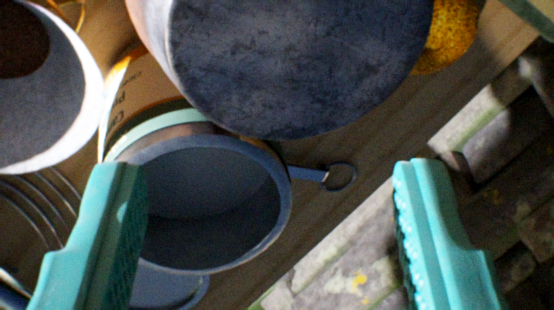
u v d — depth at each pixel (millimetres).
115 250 147
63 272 140
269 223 466
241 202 498
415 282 148
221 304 658
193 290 638
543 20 452
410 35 309
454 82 549
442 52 486
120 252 150
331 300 1411
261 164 415
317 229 620
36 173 526
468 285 137
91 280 139
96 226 152
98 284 138
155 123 407
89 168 540
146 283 623
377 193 1433
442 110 564
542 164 1169
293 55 301
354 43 304
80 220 156
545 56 1224
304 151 565
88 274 140
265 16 287
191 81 296
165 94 424
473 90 557
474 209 1237
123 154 406
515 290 1166
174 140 396
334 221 617
